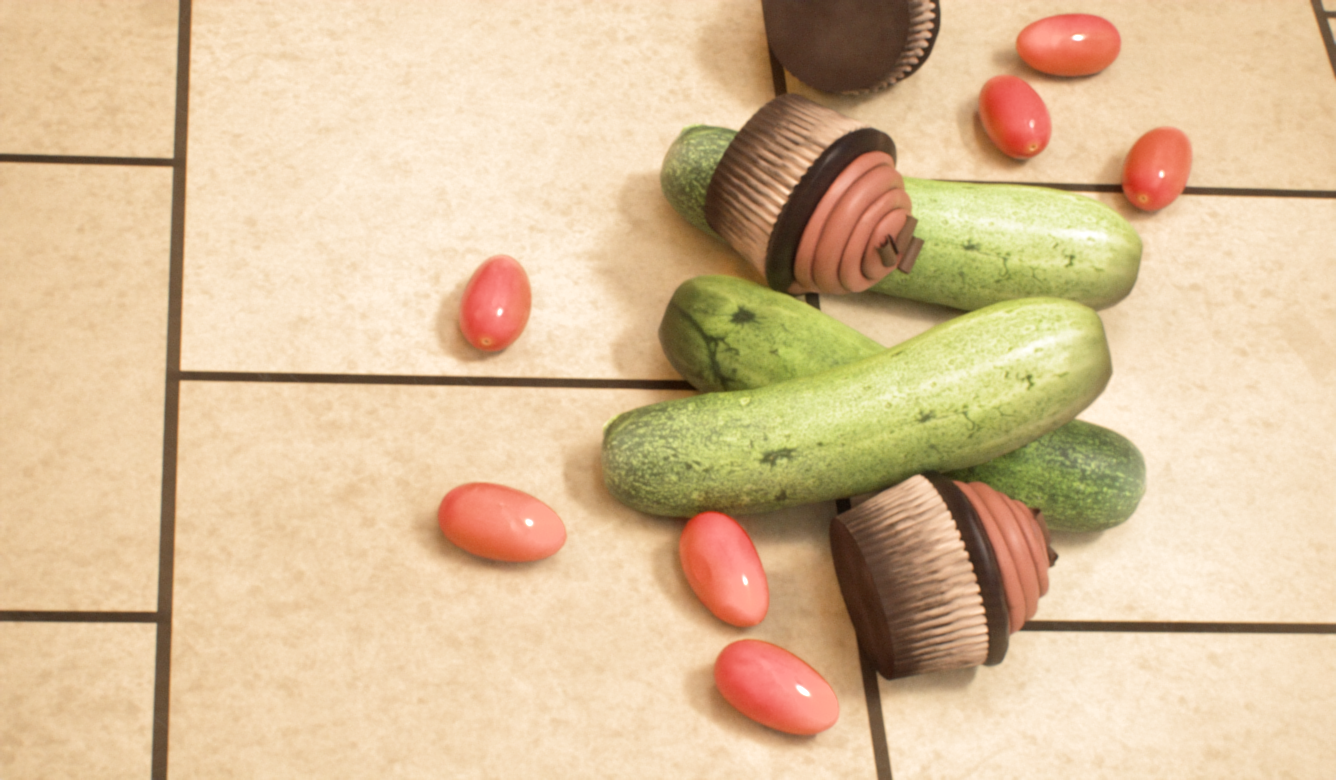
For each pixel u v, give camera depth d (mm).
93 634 1024
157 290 1129
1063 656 1061
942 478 1023
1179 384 1152
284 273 1141
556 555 1066
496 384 1116
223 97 1200
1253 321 1178
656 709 1028
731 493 1055
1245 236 1209
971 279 1137
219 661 1022
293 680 1020
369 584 1050
